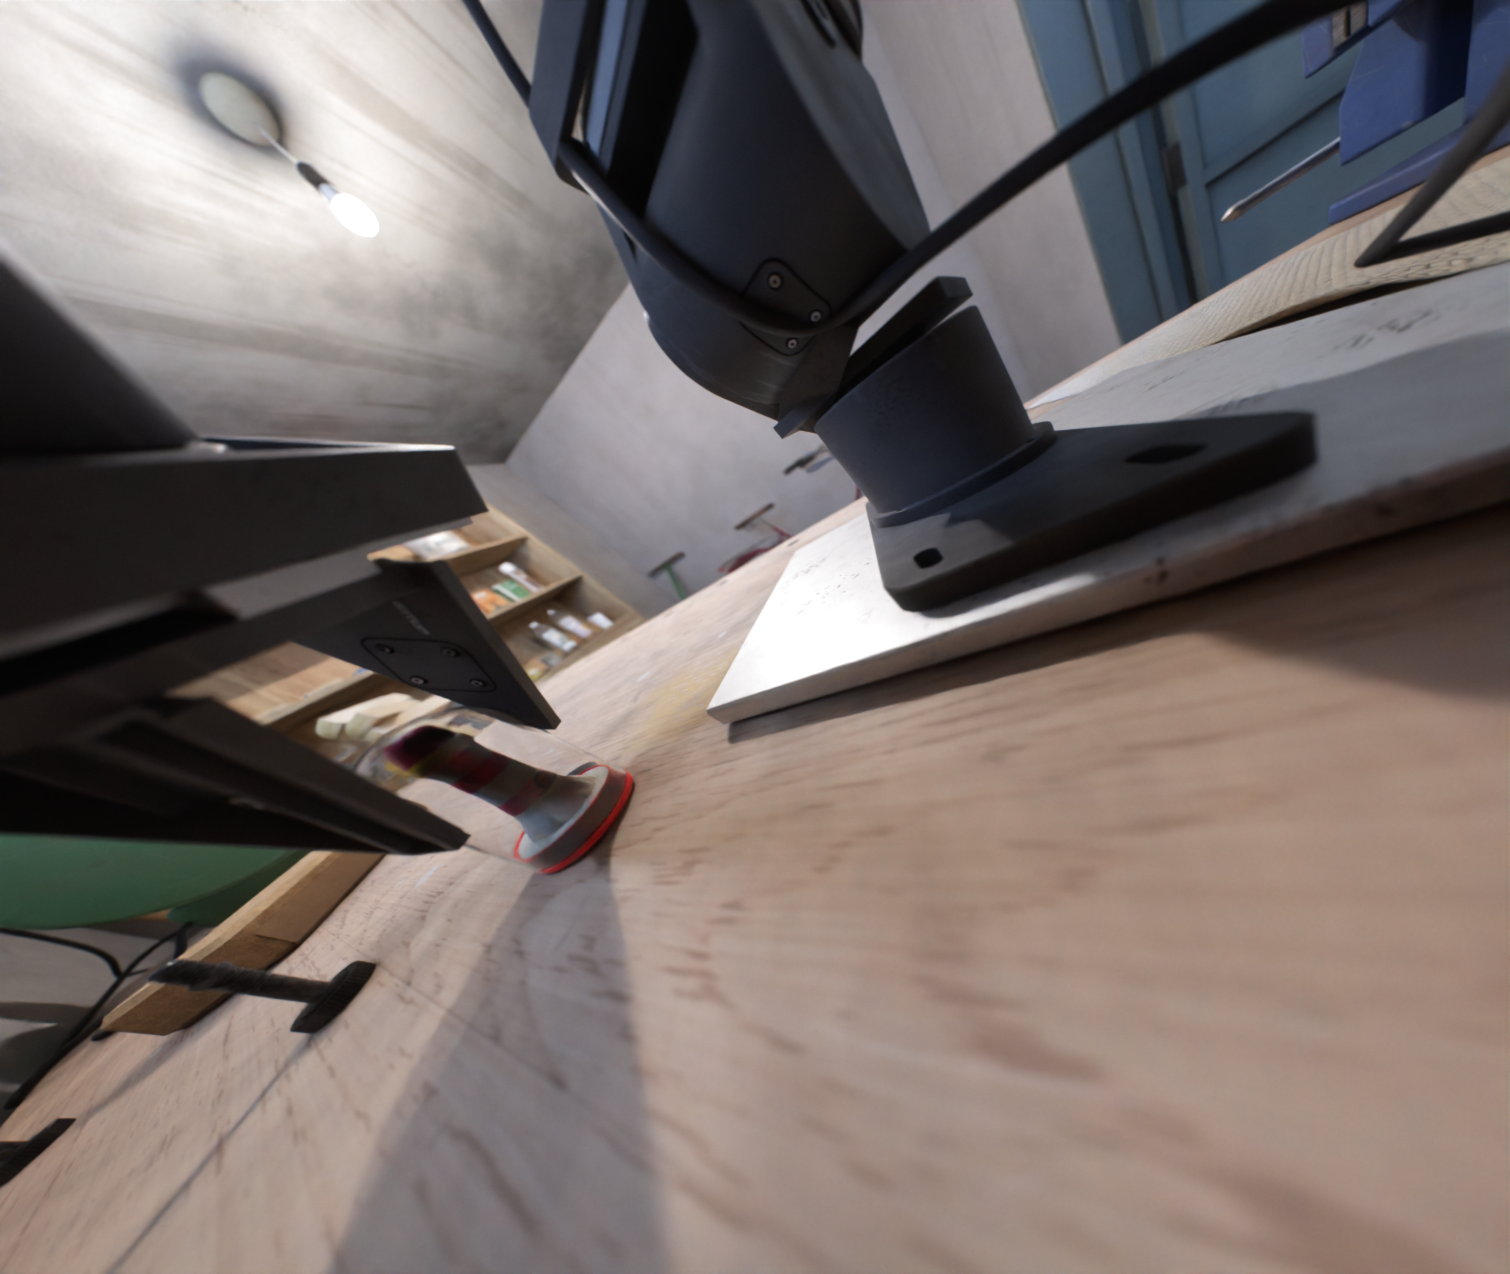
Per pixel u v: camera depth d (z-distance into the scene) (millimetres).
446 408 1654
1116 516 66
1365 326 84
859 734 79
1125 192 875
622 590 2551
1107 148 838
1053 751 53
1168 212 884
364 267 1014
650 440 2109
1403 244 86
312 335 1086
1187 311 263
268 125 703
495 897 109
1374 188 209
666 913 68
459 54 783
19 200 639
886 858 53
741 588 346
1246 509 57
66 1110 168
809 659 102
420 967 100
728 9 58
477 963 87
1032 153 60
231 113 671
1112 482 71
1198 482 60
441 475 77
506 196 1065
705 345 101
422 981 94
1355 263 91
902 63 1115
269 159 758
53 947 604
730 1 58
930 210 1346
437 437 1787
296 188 814
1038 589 70
